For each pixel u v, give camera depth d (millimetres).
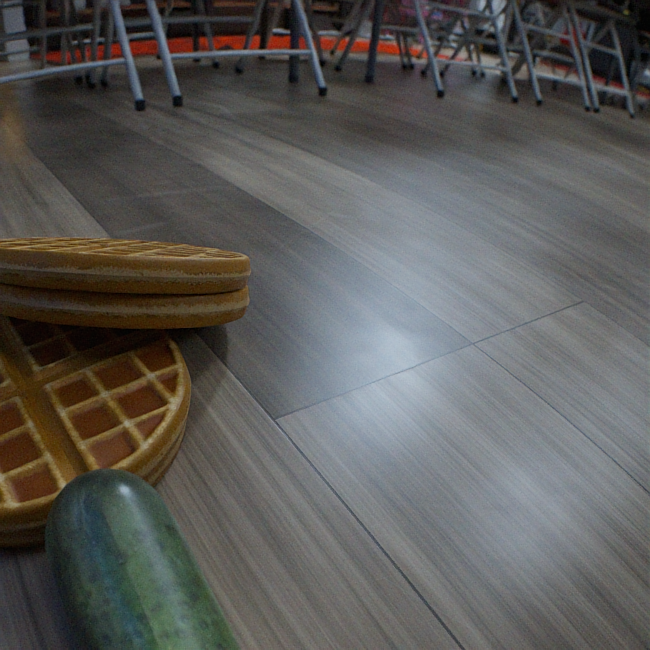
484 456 283
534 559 234
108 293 254
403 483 270
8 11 2021
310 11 1502
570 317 396
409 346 357
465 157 746
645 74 3697
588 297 425
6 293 265
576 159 850
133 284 247
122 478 193
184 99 1022
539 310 401
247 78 1276
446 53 2888
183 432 284
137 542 177
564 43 4368
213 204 541
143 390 268
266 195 563
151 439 241
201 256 280
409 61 1715
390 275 431
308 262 443
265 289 409
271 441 292
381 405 313
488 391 324
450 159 727
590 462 279
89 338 300
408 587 227
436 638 209
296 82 1220
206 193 567
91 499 184
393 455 284
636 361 355
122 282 245
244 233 486
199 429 299
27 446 239
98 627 163
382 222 516
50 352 292
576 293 429
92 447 239
